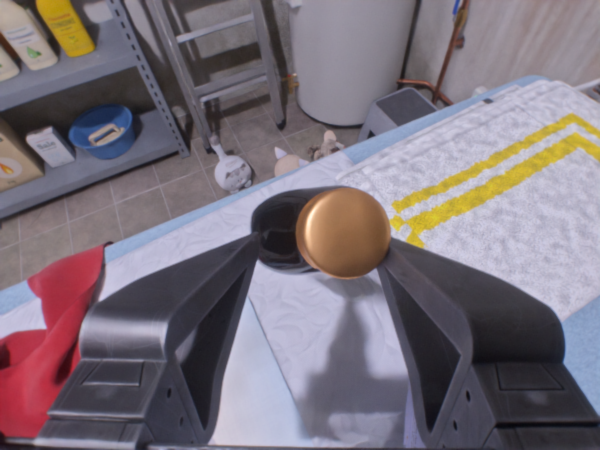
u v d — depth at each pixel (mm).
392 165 319
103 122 1561
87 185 1554
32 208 1501
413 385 105
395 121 1354
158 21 1198
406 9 1213
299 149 1602
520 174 307
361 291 307
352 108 1490
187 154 1599
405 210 292
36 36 1072
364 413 257
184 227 352
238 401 263
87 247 1380
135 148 1520
